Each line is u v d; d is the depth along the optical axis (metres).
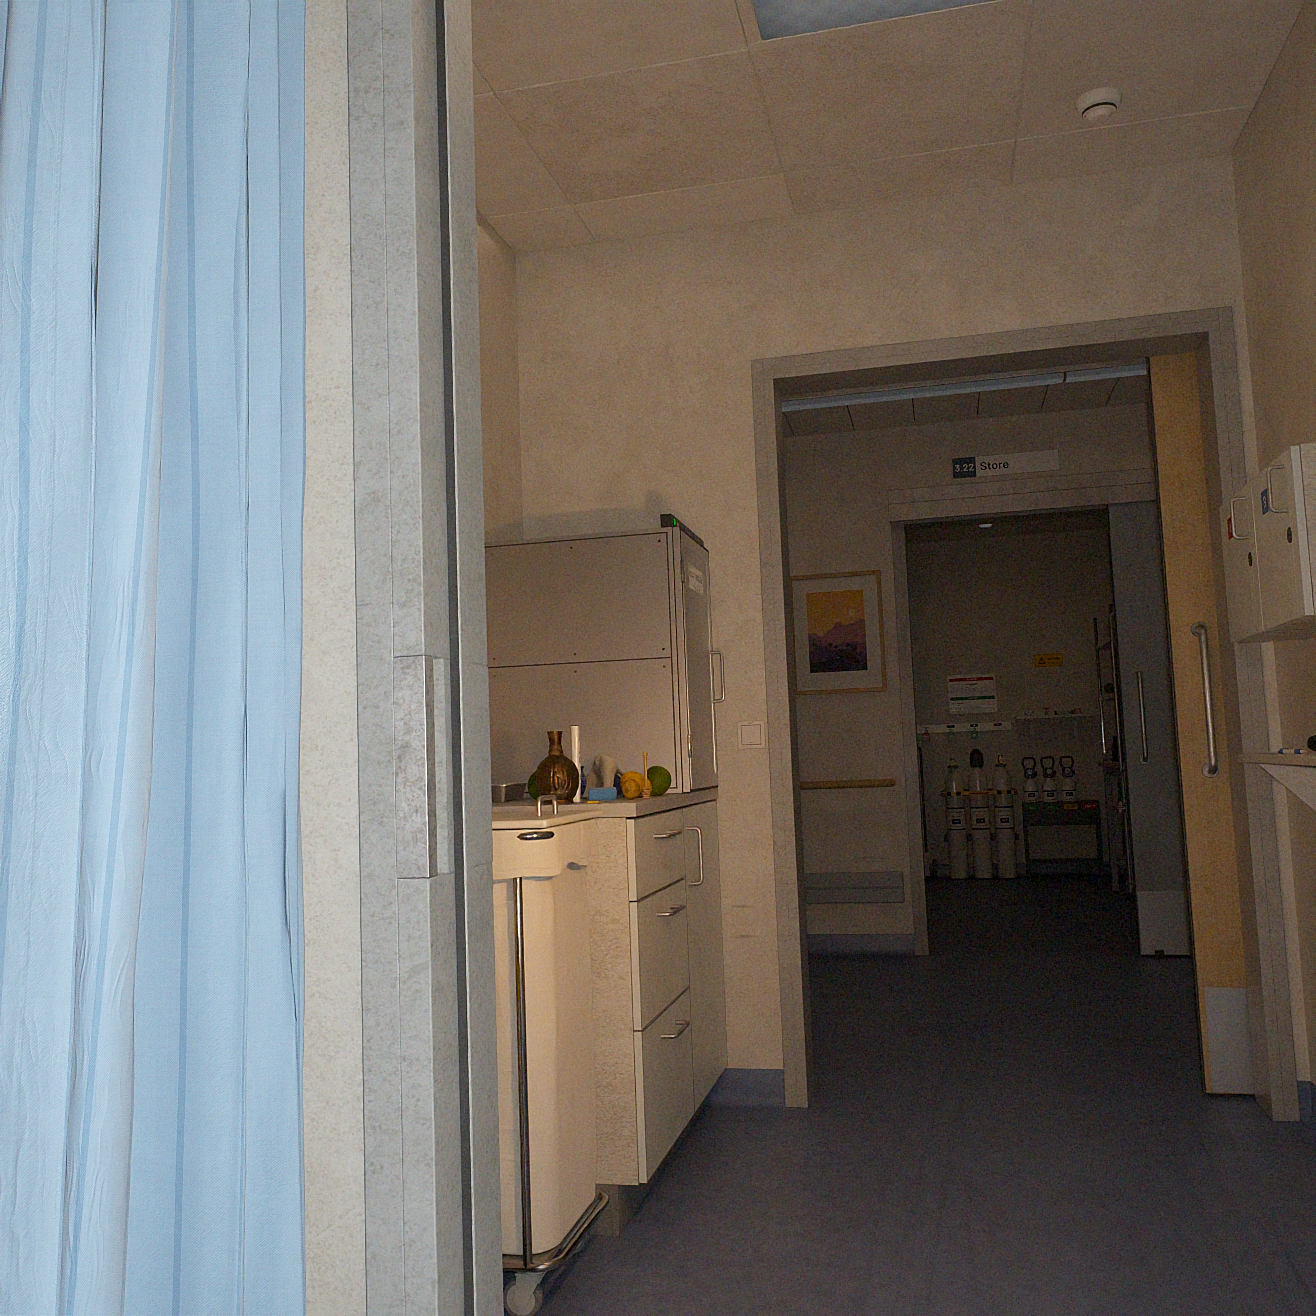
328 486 1.089
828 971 5.465
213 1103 0.829
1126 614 5.646
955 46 2.772
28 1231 0.681
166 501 0.897
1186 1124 3.112
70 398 0.743
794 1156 2.980
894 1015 4.512
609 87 2.887
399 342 1.067
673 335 3.672
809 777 6.002
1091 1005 4.555
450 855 1.068
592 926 2.588
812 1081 3.516
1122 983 4.945
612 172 3.305
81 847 0.743
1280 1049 3.121
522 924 2.186
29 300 0.748
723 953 3.487
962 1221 2.533
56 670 0.722
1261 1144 2.938
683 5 2.582
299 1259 0.872
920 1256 2.366
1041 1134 3.076
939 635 9.382
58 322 0.747
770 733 3.491
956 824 9.051
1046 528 9.049
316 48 1.129
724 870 3.505
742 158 3.255
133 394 0.776
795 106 3.004
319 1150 1.040
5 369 0.745
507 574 3.264
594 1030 2.569
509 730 3.227
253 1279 0.872
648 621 3.163
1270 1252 2.324
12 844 0.713
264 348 0.936
